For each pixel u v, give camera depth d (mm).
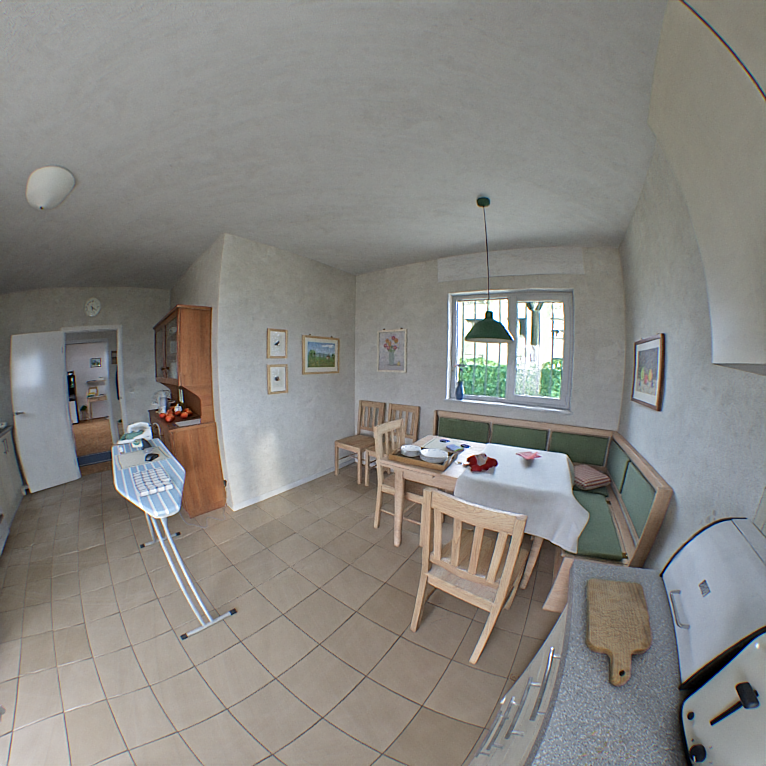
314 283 2824
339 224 1966
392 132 927
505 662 859
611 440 1884
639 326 1388
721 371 449
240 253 2040
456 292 2646
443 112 754
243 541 1832
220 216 1588
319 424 3148
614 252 1651
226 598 1236
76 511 1527
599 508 1432
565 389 2227
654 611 268
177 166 888
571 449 2098
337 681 820
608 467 1798
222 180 1162
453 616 1221
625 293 1643
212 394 2182
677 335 817
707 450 525
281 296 2497
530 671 530
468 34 260
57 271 1298
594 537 1147
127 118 343
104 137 356
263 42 270
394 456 1768
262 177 1226
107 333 3368
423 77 545
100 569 1047
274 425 2619
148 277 2457
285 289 2522
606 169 793
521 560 1102
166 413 2427
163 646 746
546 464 1613
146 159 708
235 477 2277
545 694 302
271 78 490
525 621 1098
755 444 231
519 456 1800
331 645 1032
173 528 1809
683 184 197
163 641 778
